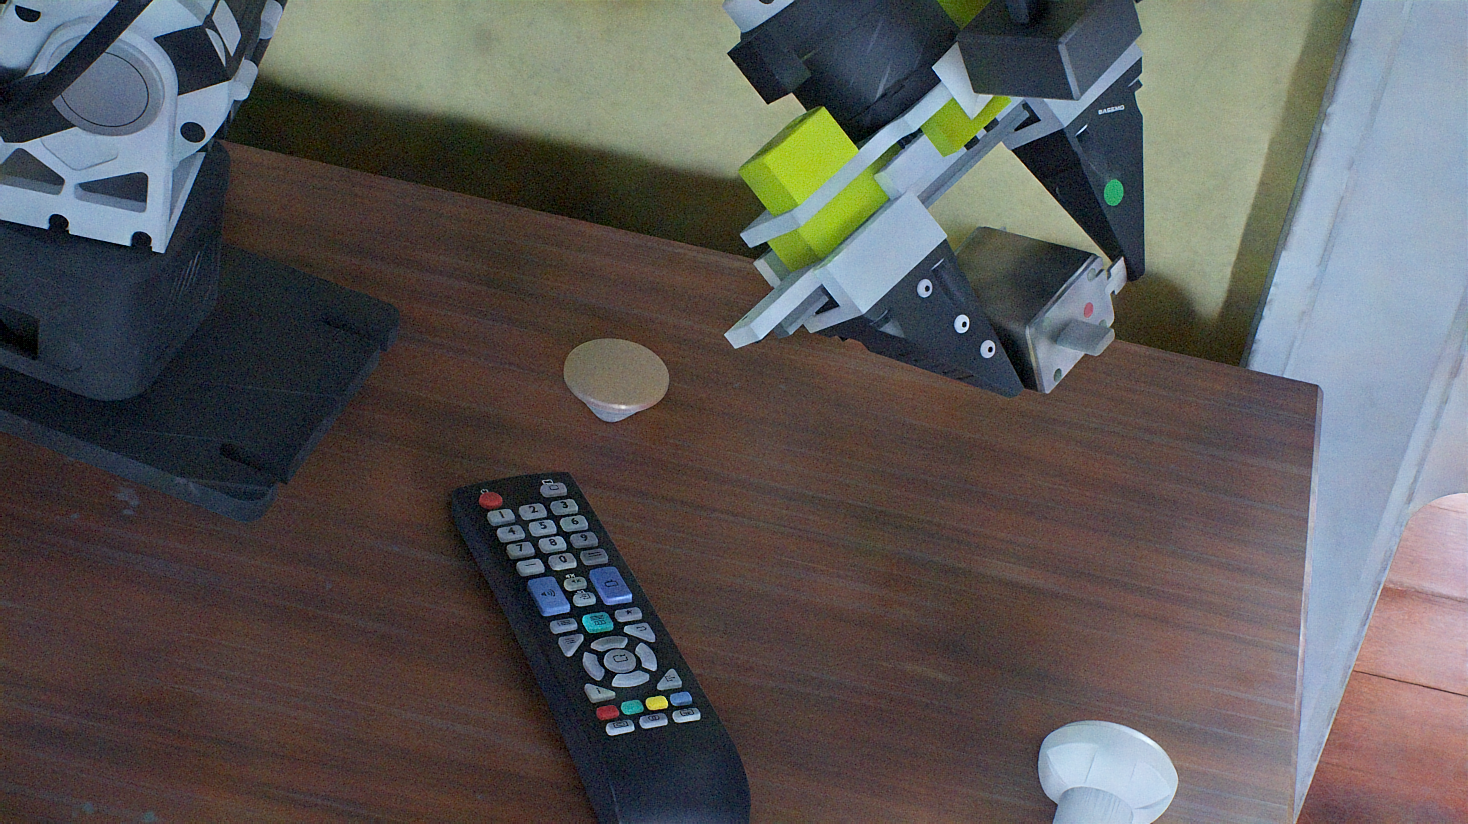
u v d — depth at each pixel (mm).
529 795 1297
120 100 1317
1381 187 1544
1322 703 1729
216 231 1418
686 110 1597
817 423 1465
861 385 1486
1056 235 1607
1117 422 1493
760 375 1482
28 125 1330
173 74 1313
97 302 1368
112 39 1177
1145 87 1553
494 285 1498
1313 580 1680
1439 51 1499
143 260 1360
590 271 1514
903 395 1486
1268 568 1442
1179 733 1367
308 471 1402
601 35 1580
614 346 1448
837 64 1261
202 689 1311
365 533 1382
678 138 1607
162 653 1321
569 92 1601
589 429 1443
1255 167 1569
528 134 1619
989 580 1413
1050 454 1472
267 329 1442
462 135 1624
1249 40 1531
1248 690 1390
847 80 1262
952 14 1311
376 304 1463
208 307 1440
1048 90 1219
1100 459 1475
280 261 1490
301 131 1637
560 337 1481
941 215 1610
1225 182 1576
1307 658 1710
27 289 1378
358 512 1389
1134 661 1392
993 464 1463
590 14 1575
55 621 1325
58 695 1299
